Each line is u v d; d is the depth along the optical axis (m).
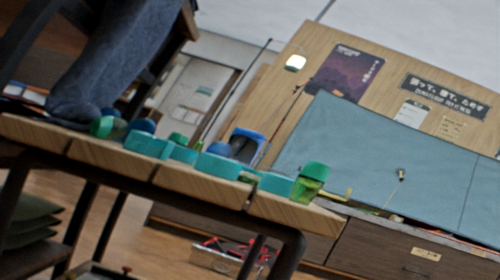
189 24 0.776
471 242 3.426
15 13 0.471
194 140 5.698
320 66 3.343
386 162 3.082
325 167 0.489
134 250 1.490
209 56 5.356
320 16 3.260
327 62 3.351
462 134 3.831
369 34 4.198
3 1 0.406
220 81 6.456
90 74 0.445
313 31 3.251
